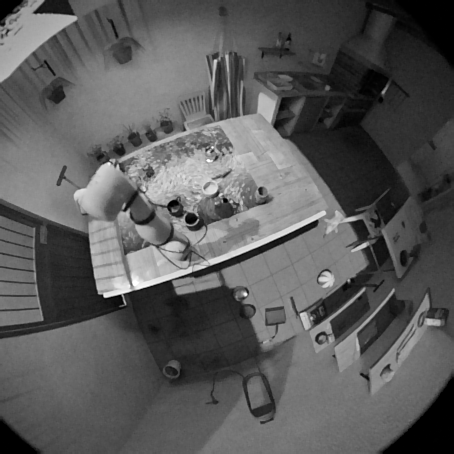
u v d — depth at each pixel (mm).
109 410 488
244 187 1056
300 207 983
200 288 1724
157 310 1670
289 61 1386
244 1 569
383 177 1952
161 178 1132
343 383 465
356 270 1572
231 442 351
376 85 1248
